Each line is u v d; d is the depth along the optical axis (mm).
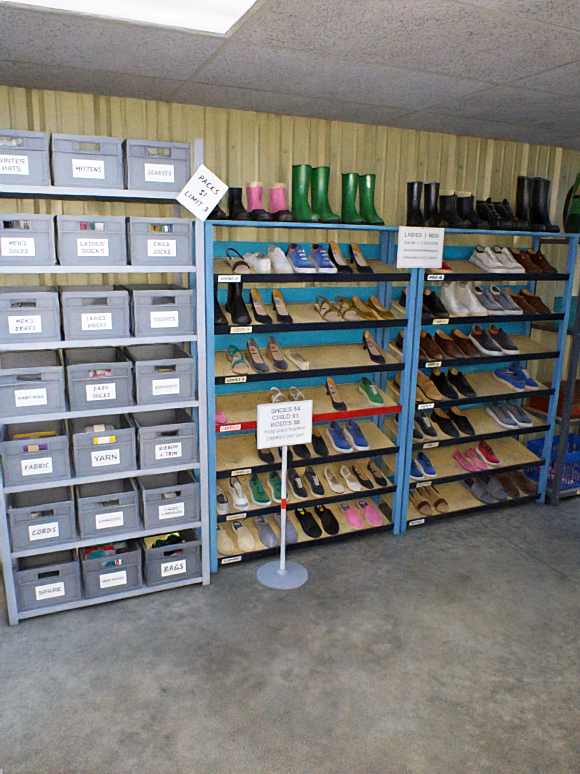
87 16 1807
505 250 3743
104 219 2497
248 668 2493
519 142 3838
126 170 2570
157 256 2635
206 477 2960
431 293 3598
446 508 3872
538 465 4071
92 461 2730
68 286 2887
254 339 3369
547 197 3808
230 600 2970
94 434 2697
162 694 2336
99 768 1993
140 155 2510
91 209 2938
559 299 4002
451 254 3779
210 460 3056
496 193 3906
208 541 3048
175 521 2962
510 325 4117
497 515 3969
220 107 3035
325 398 3483
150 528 2909
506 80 2432
